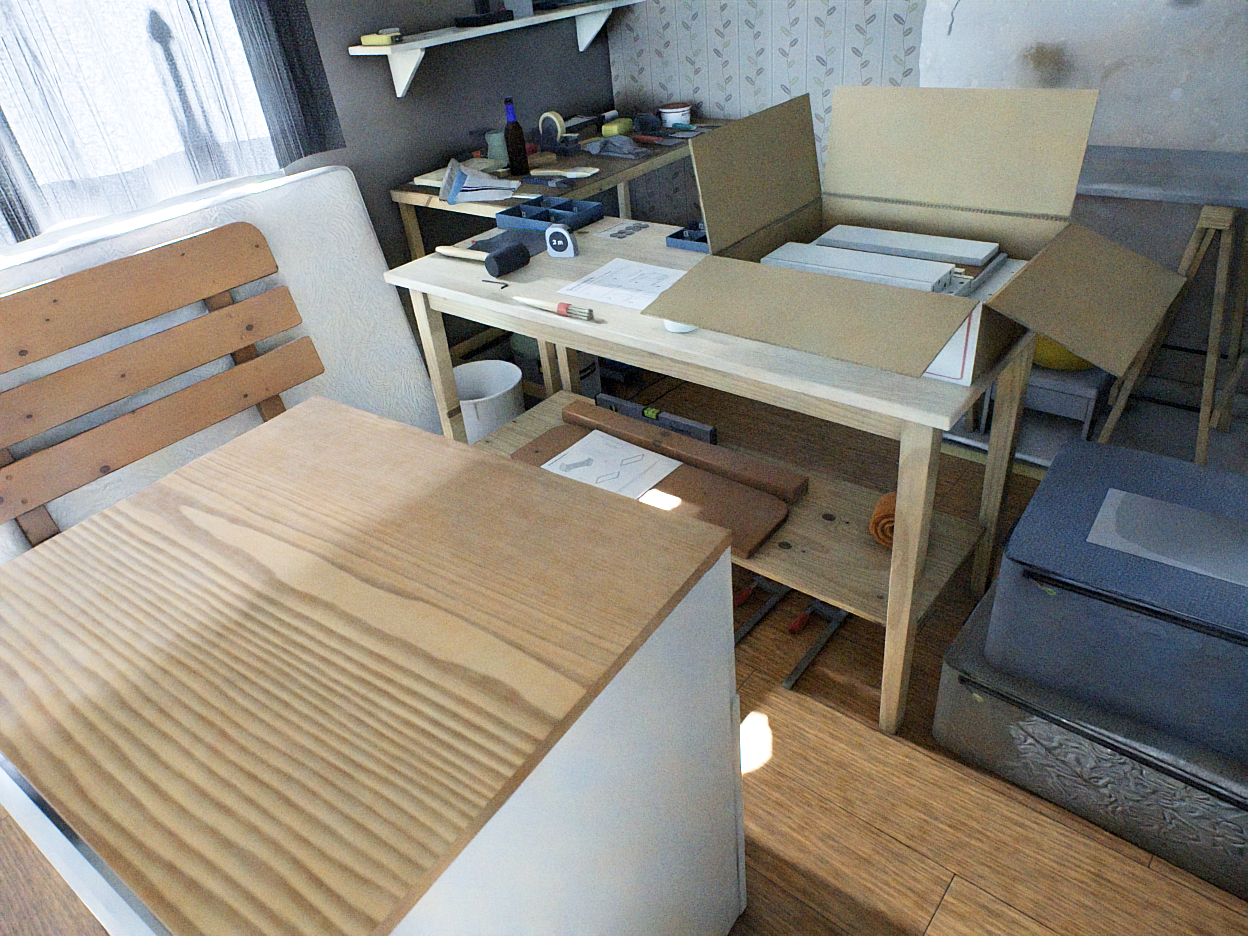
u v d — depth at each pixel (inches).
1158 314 48.23
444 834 25.56
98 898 25.93
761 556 69.04
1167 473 56.59
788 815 58.48
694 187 128.30
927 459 49.83
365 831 25.94
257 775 28.20
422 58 103.05
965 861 54.39
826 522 71.93
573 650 31.54
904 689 61.47
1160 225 90.43
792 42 107.41
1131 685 50.59
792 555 68.73
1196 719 49.04
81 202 77.61
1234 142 82.92
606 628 32.34
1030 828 55.81
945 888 53.05
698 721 39.14
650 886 39.35
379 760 28.18
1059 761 54.96
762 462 77.85
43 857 61.95
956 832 56.12
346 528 39.93
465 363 113.02
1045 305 46.59
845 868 54.84
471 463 43.73
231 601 36.20
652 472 79.65
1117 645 49.85
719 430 103.37
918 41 97.52
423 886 24.66
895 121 60.32
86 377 74.48
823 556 68.22
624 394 114.01
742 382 57.29
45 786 28.76
